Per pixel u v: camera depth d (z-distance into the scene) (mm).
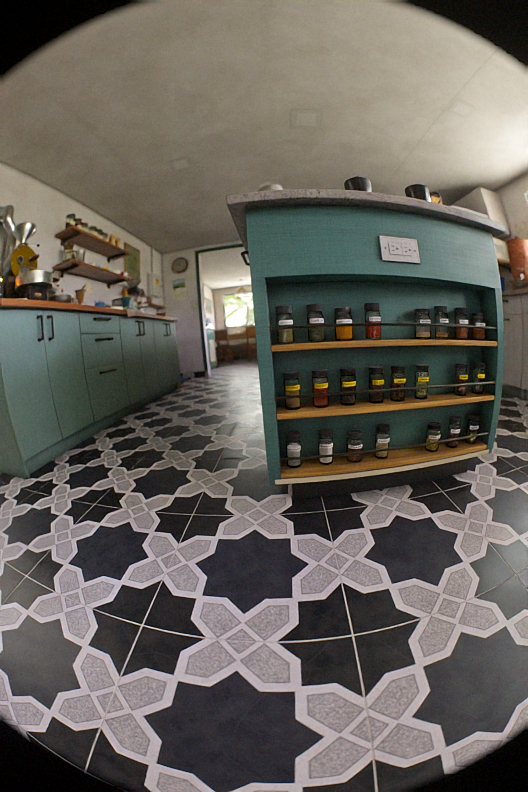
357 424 764
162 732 107
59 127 554
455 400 651
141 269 3069
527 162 682
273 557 547
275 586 458
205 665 265
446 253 551
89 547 537
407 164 1487
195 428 1579
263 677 245
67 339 1234
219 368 5416
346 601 395
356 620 343
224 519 707
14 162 582
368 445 778
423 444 688
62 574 411
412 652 239
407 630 289
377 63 413
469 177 1360
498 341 598
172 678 226
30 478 882
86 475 968
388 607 355
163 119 914
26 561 405
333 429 770
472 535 468
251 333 6257
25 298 830
